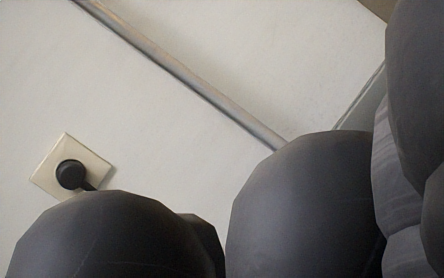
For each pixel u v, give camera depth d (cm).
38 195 176.7
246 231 6.3
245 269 6.3
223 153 179.1
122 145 177.0
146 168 178.0
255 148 179.5
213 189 179.8
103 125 176.2
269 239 6.2
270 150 179.9
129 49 174.9
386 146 5.1
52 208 7.2
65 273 6.8
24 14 172.3
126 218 7.0
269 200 6.2
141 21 174.5
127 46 174.8
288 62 178.0
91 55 174.4
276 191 6.2
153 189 178.7
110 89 175.5
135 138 177.1
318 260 6.0
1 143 174.8
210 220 180.5
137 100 176.2
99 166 176.2
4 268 177.8
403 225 5.0
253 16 176.3
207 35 176.0
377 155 5.2
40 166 175.2
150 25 174.7
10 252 177.6
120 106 176.1
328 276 6.0
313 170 6.2
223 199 180.2
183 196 179.4
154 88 176.3
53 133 175.5
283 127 179.5
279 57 177.8
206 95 169.3
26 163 175.7
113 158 177.2
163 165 178.3
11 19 172.2
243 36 176.6
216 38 176.2
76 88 174.9
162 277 6.9
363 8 178.1
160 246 6.9
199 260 7.2
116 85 175.5
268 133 171.0
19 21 172.4
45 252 6.9
